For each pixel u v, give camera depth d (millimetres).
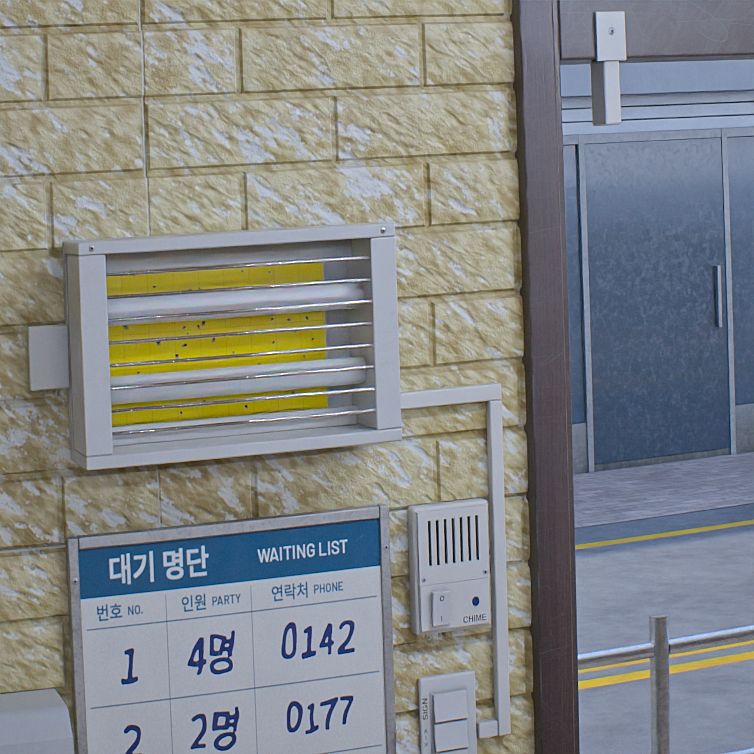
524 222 2225
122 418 2067
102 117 2086
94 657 2062
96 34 2087
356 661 2155
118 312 2020
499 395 2211
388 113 2189
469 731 2202
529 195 2218
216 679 2104
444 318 2206
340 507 2165
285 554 2131
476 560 2186
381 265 2082
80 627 2054
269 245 2111
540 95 2224
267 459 2142
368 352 2098
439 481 2207
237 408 2108
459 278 2213
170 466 2111
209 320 2099
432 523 2170
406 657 2189
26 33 2068
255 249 2106
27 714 1962
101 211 2084
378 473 2180
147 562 2082
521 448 2235
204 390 2049
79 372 1996
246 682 2115
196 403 2020
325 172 2166
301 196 2155
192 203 2116
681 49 2335
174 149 2111
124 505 2088
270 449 2041
